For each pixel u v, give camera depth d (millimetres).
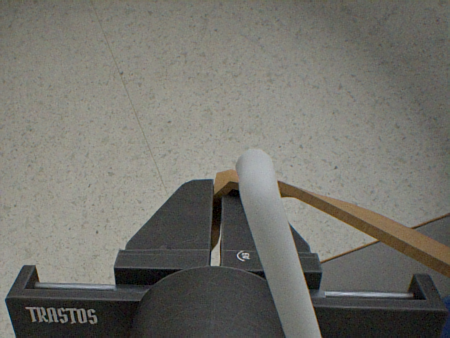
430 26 1554
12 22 1809
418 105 1494
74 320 186
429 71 1516
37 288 197
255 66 1612
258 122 1560
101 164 1607
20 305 185
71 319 186
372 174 1462
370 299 169
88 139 1637
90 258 1530
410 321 167
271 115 1559
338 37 1593
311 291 177
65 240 1558
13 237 1588
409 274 494
